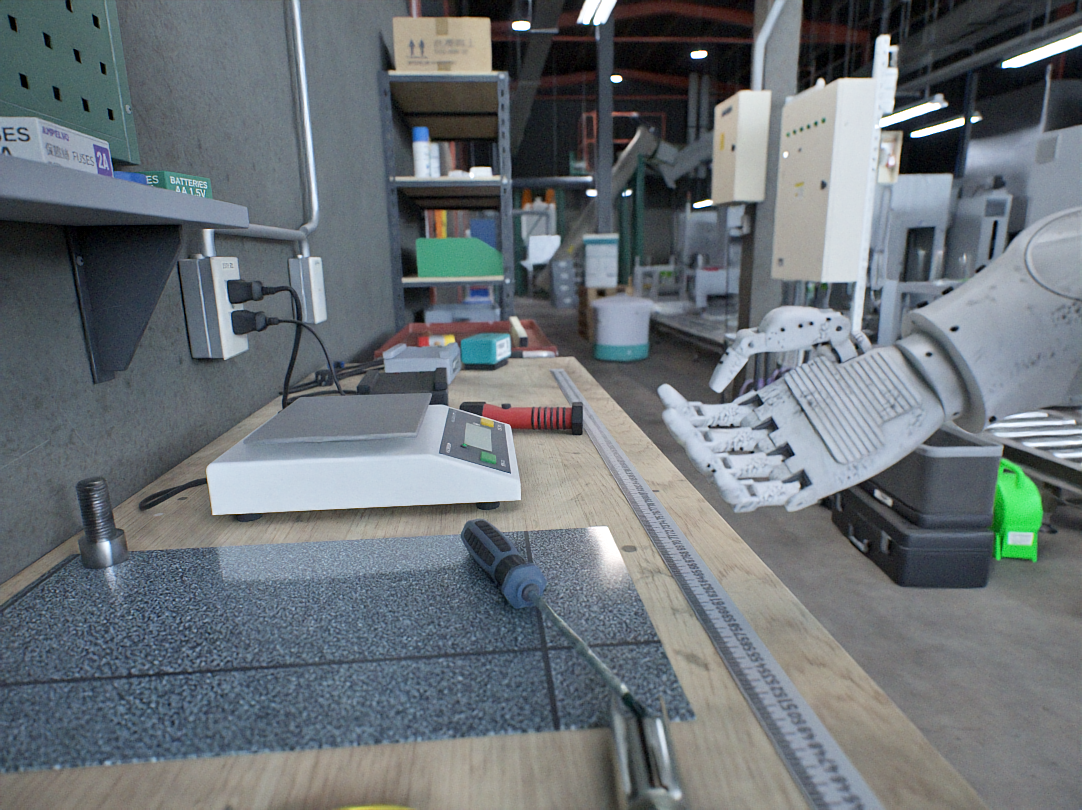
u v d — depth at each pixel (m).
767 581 0.446
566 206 18.826
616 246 8.174
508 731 0.307
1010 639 1.799
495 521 0.557
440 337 1.866
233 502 0.552
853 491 2.402
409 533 0.536
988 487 2.019
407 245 3.103
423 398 0.701
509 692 0.335
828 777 0.278
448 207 3.690
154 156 0.711
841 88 3.207
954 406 0.354
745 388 4.613
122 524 0.565
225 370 0.882
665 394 0.369
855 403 0.369
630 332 6.470
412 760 0.293
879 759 0.288
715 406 0.403
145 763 0.294
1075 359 0.329
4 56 0.459
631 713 0.318
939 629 1.852
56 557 0.504
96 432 0.587
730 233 10.467
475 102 2.794
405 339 2.130
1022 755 1.387
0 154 0.319
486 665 0.357
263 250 1.054
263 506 0.555
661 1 13.129
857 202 3.346
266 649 0.376
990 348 0.331
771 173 4.270
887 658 1.725
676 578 0.451
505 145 2.437
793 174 3.699
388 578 0.457
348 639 0.384
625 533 0.528
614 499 0.602
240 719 0.318
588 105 18.206
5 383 0.478
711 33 14.964
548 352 1.573
